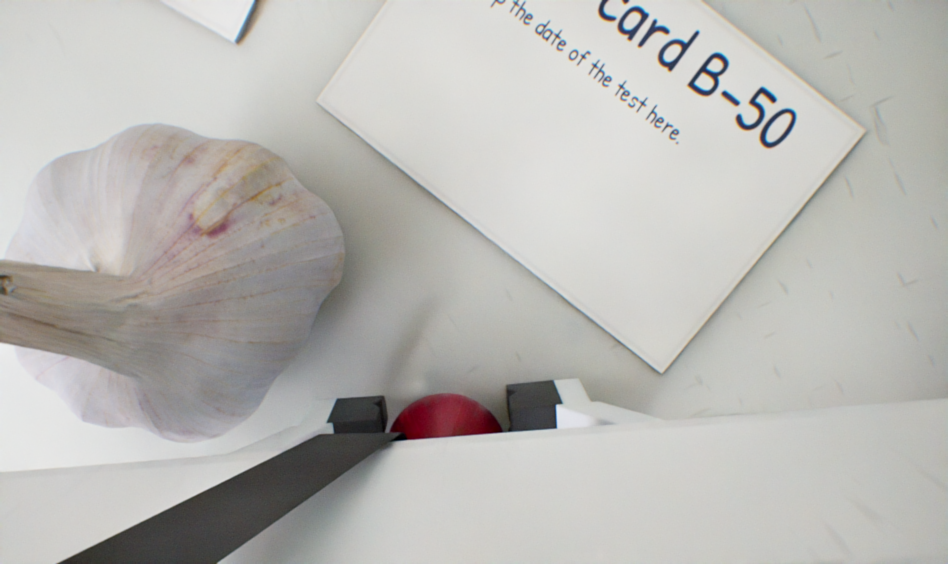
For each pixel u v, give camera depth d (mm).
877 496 75
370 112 151
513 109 149
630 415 123
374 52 150
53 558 81
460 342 157
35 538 86
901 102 144
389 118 151
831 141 144
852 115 145
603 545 72
